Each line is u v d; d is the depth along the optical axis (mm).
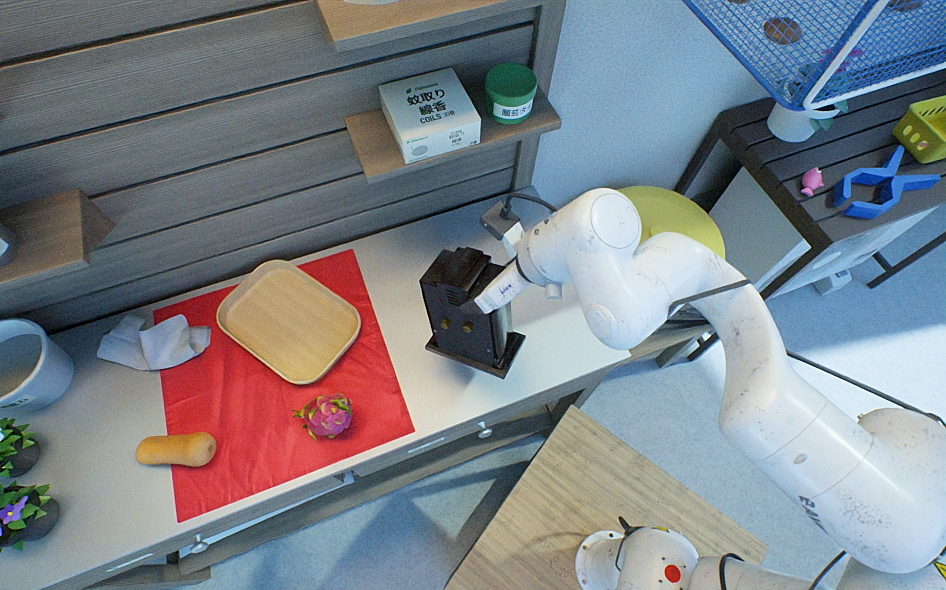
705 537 962
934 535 372
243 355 1007
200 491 889
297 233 1070
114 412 952
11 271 715
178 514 871
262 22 680
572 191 1415
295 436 935
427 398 972
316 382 983
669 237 510
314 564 1540
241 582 1516
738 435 434
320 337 1022
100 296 1008
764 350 447
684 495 996
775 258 1480
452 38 810
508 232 606
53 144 714
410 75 840
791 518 1615
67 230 748
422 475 1476
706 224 1342
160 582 1260
